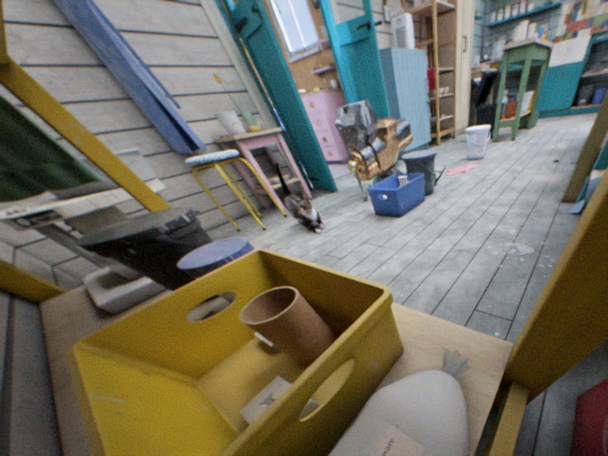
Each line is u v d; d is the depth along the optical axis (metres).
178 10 1.215
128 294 0.573
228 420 0.311
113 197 0.928
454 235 1.075
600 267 0.139
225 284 0.357
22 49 0.931
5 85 0.540
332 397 0.228
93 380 0.215
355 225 1.342
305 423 0.205
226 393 0.345
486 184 1.592
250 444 0.152
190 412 0.271
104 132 1.156
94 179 0.746
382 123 1.585
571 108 3.666
